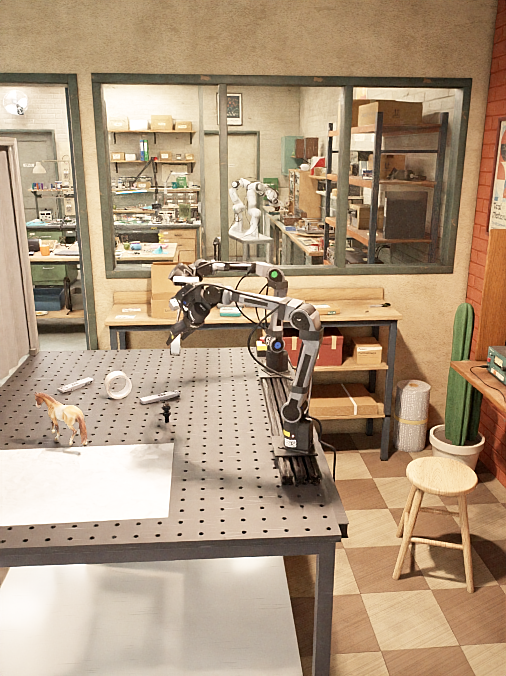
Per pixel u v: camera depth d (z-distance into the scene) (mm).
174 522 1502
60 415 1868
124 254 5831
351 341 3572
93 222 3387
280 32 3184
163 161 9646
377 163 3870
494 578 2586
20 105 9223
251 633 1983
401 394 3600
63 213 9990
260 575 2255
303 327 1663
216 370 2548
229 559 2344
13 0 3033
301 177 8034
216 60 3197
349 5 3175
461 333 3115
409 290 3670
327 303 3545
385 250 5351
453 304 3722
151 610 2082
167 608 2091
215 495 1620
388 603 2440
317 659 1577
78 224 3498
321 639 1558
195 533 1459
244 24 3157
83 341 5800
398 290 3663
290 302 1690
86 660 1876
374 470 3461
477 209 3534
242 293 1710
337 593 2495
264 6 3141
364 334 3728
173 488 1654
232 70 3218
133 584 2207
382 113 3782
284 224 7676
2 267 2450
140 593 2162
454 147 3484
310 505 1576
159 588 2187
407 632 2293
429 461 2652
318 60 3241
